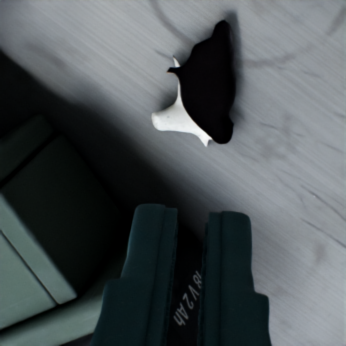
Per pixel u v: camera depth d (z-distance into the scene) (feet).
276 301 1.082
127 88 0.973
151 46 0.930
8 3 0.963
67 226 0.934
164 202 1.052
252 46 0.888
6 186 0.874
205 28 0.895
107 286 0.501
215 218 0.591
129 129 1.006
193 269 0.996
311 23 0.850
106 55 0.957
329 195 0.961
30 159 0.940
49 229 0.904
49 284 0.902
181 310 0.933
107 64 0.964
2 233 0.891
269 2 0.853
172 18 0.901
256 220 1.018
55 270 0.888
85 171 1.012
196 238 1.046
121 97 0.983
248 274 0.528
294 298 1.068
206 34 0.898
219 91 0.891
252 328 0.473
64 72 0.991
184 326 0.924
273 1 0.851
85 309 0.875
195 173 1.009
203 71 0.888
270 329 1.114
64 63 0.984
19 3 0.958
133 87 0.969
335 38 0.851
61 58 0.981
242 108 0.935
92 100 1.000
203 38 0.902
